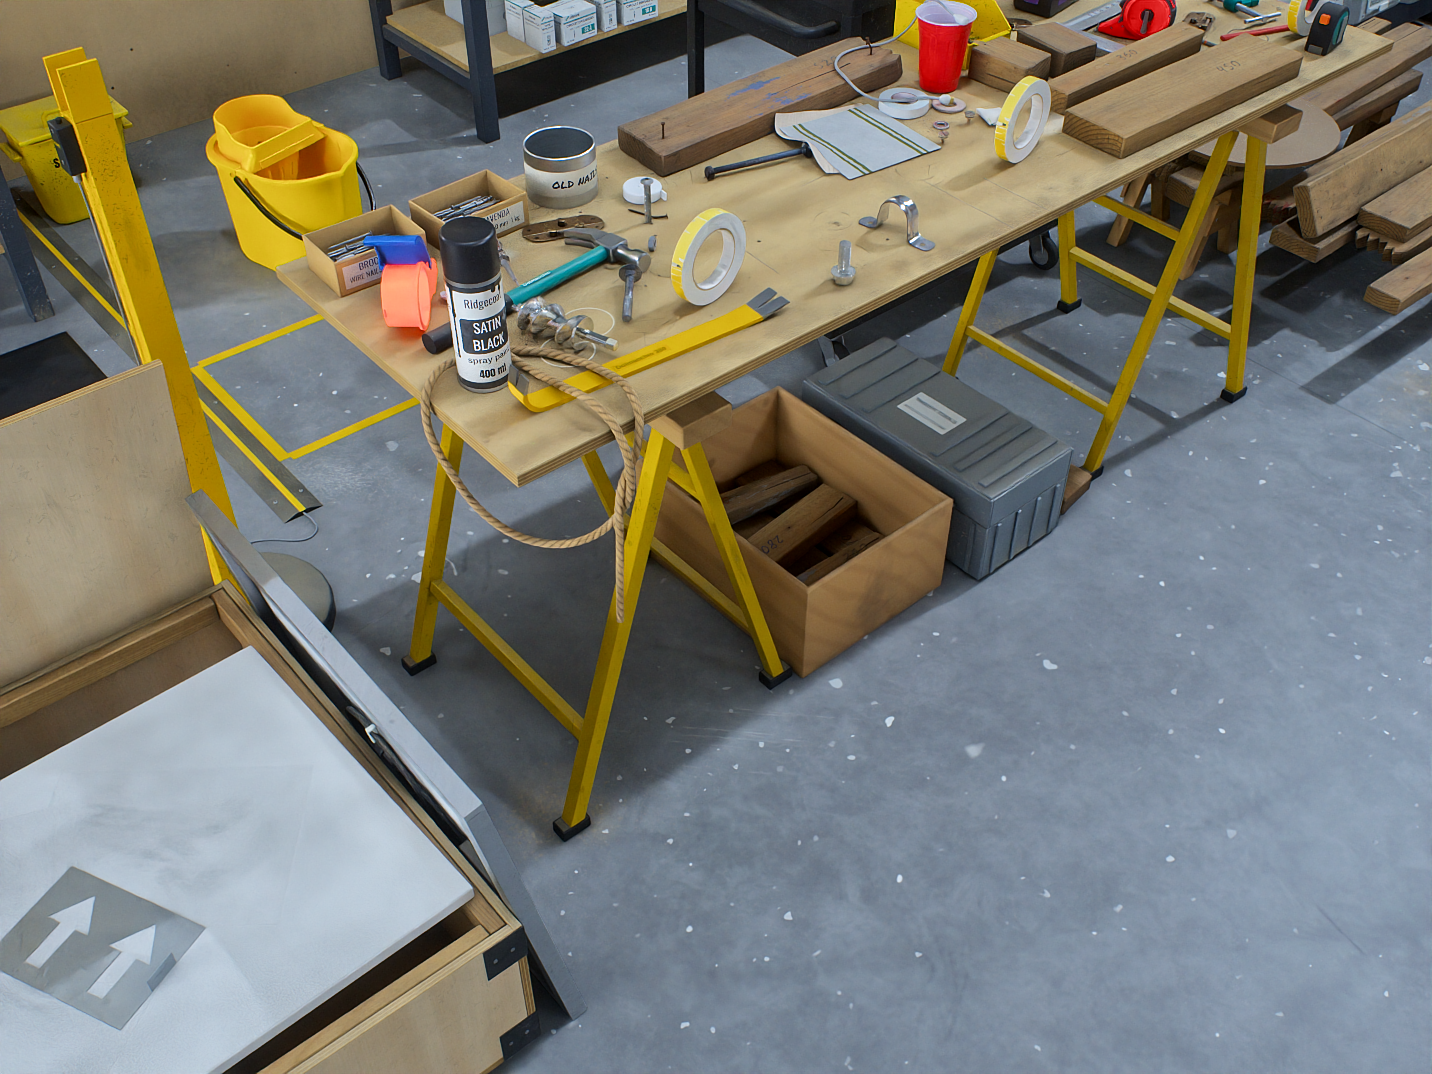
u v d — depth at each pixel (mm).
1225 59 2269
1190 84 2200
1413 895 2047
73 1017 1550
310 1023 1830
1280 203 3099
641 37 4242
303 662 2140
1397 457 2788
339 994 1861
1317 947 1984
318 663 1961
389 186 3566
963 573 2539
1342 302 3196
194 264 3291
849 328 2912
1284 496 2699
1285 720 2289
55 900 1658
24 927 1632
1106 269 2968
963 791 2181
